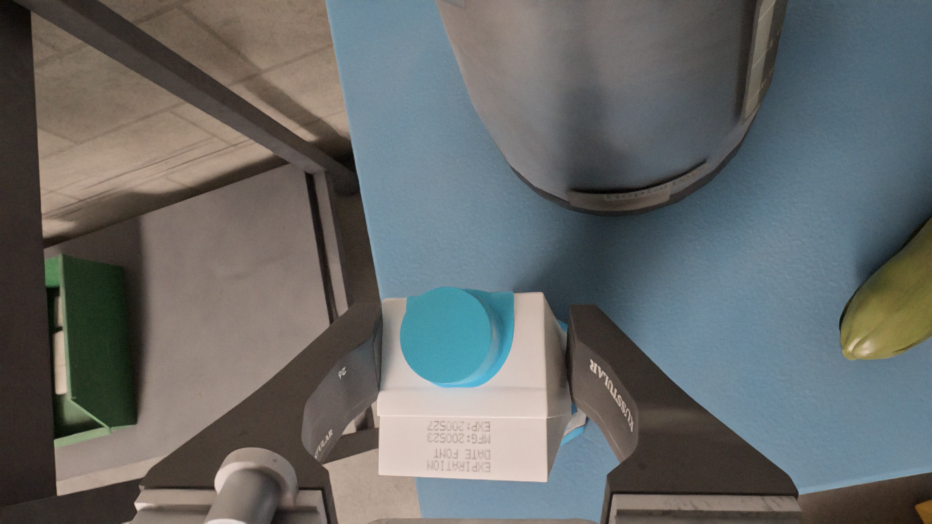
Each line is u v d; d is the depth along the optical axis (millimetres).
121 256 1323
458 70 363
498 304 192
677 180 270
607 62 181
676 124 223
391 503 1250
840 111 301
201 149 1229
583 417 276
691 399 157
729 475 135
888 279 253
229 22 894
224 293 1235
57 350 1300
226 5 860
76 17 704
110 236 1340
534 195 337
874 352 250
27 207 640
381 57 379
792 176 302
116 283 1286
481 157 349
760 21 187
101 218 1435
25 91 676
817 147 301
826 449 278
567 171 262
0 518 474
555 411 188
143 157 1209
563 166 258
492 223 341
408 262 350
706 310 302
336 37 391
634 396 159
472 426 188
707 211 310
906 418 272
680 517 128
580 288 321
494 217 341
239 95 1077
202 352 1225
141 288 1293
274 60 1004
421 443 192
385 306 203
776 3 188
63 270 1165
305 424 154
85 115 1035
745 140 311
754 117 290
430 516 322
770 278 297
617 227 321
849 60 304
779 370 289
